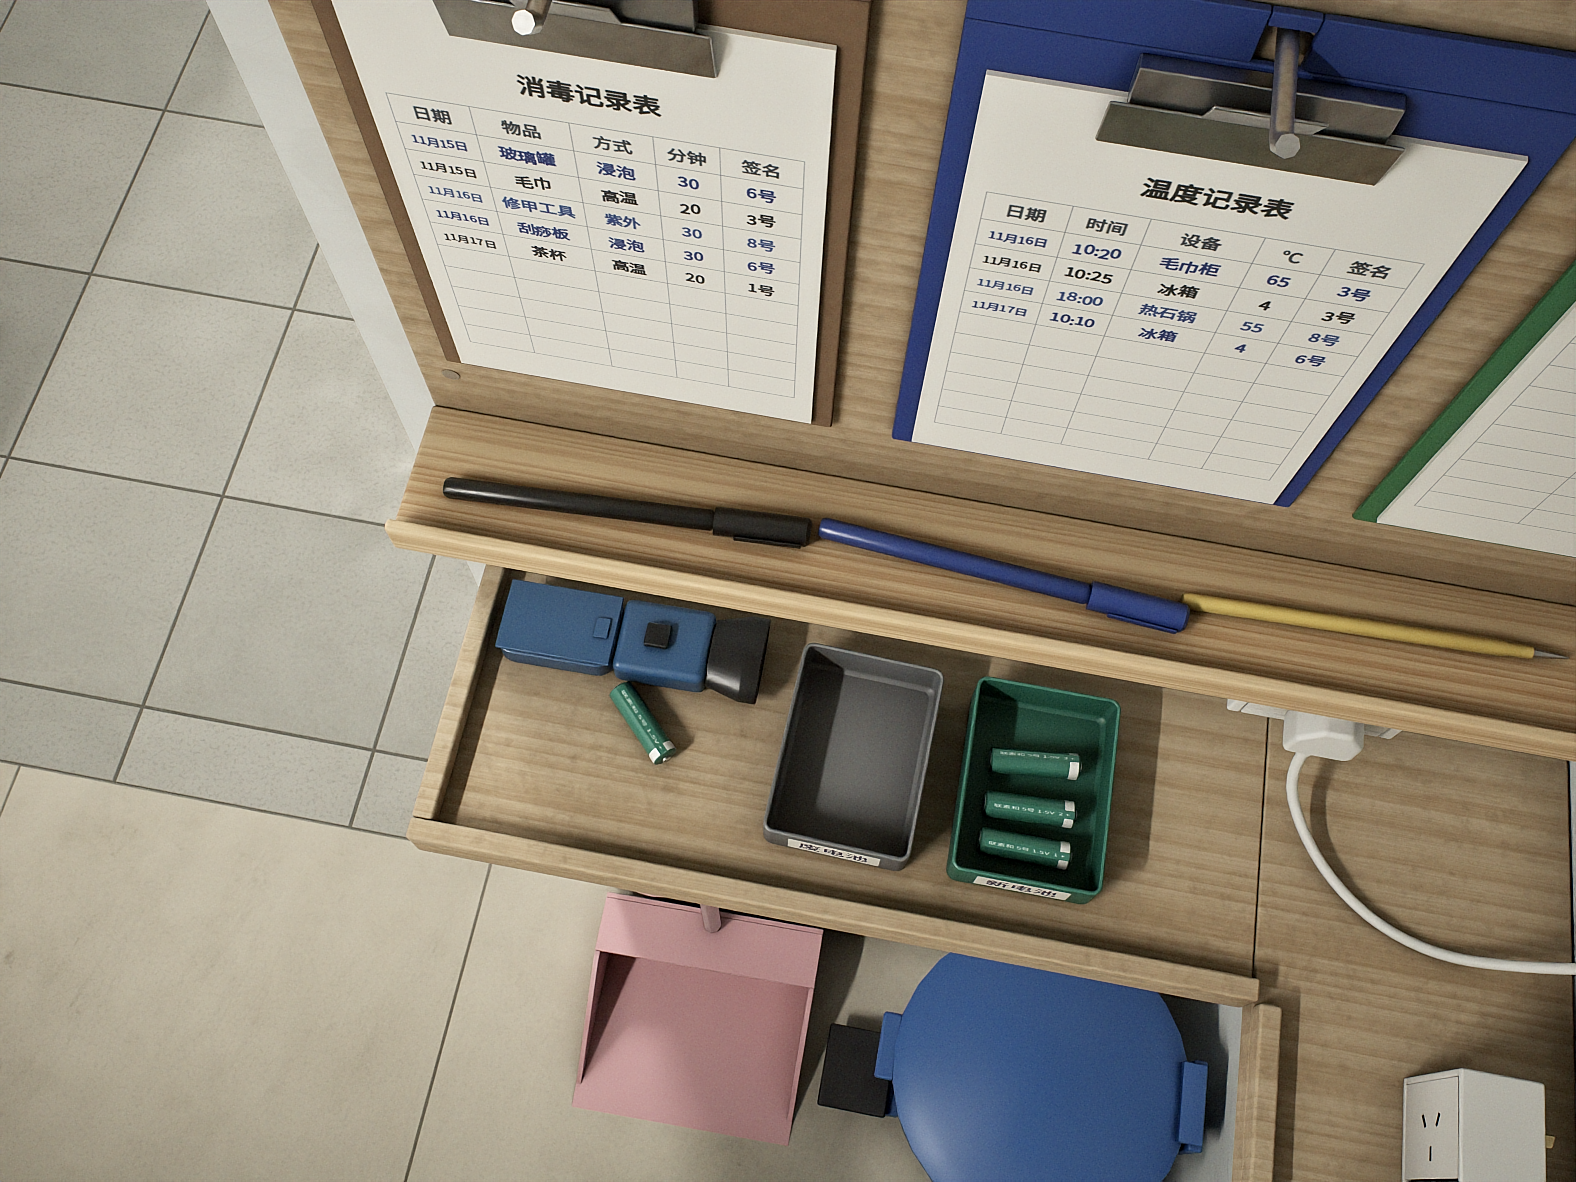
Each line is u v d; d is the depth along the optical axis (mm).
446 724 798
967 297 493
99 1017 1663
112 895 1717
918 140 435
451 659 1841
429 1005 1676
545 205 489
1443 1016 763
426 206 503
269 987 1680
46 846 1738
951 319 506
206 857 1737
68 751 1784
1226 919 780
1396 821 803
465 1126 1626
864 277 504
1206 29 371
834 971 1701
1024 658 616
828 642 837
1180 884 787
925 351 531
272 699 1816
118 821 1752
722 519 621
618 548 627
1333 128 386
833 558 628
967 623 607
